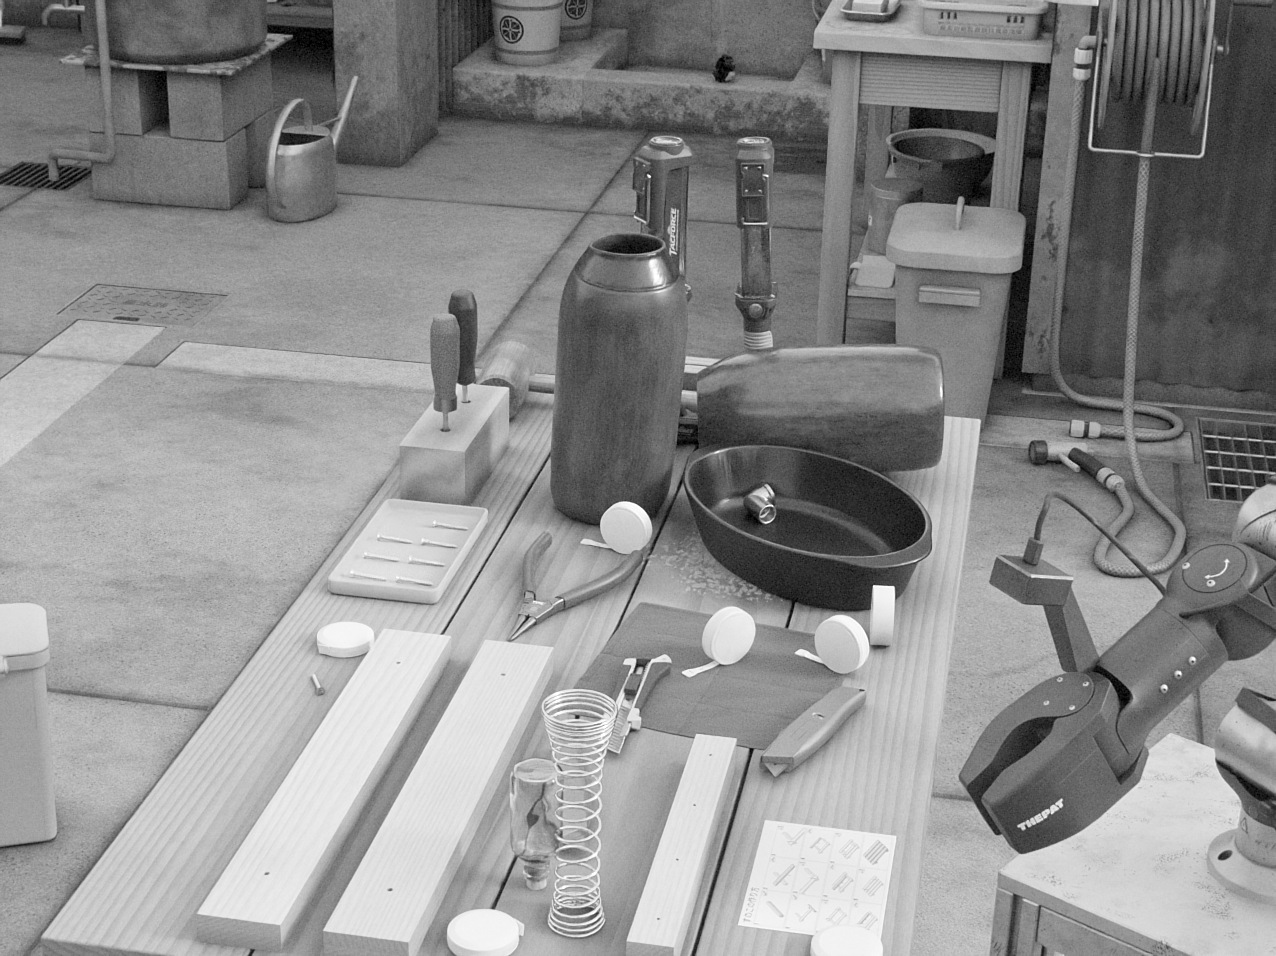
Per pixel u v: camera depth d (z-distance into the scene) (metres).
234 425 4.514
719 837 1.735
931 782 1.821
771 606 2.112
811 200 6.144
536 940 1.603
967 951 2.893
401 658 1.946
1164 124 4.518
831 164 4.748
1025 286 5.480
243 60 5.840
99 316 5.116
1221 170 4.537
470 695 1.888
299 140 5.978
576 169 6.383
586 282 2.173
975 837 3.147
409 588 2.093
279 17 7.290
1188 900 1.767
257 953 1.580
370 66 6.253
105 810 3.158
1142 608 3.837
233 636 3.660
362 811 1.755
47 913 2.922
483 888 1.663
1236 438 4.589
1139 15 4.158
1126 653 1.622
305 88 7.218
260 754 1.836
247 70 5.962
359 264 5.516
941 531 2.281
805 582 2.091
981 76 4.624
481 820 1.750
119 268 5.441
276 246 5.637
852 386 2.308
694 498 2.179
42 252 5.544
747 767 1.860
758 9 7.376
